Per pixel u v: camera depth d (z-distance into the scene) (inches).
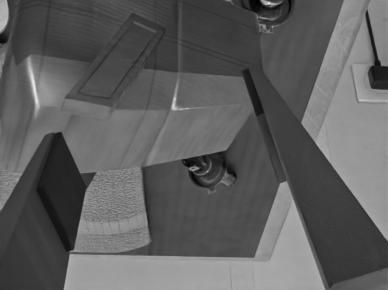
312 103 26.70
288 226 43.33
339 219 4.22
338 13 22.73
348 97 49.55
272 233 34.80
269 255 36.77
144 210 31.13
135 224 31.86
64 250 6.70
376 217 44.23
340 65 25.04
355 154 46.83
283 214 33.35
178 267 41.17
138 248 35.32
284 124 5.74
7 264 5.31
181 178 30.29
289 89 25.70
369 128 48.16
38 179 6.63
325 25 23.14
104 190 28.90
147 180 30.35
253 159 29.26
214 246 35.33
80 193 7.55
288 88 25.66
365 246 3.90
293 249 42.47
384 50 52.41
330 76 25.48
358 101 49.18
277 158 6.44
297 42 23.75
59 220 6.60
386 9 54.91
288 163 5.10
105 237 32.25
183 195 31.40
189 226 33.65
